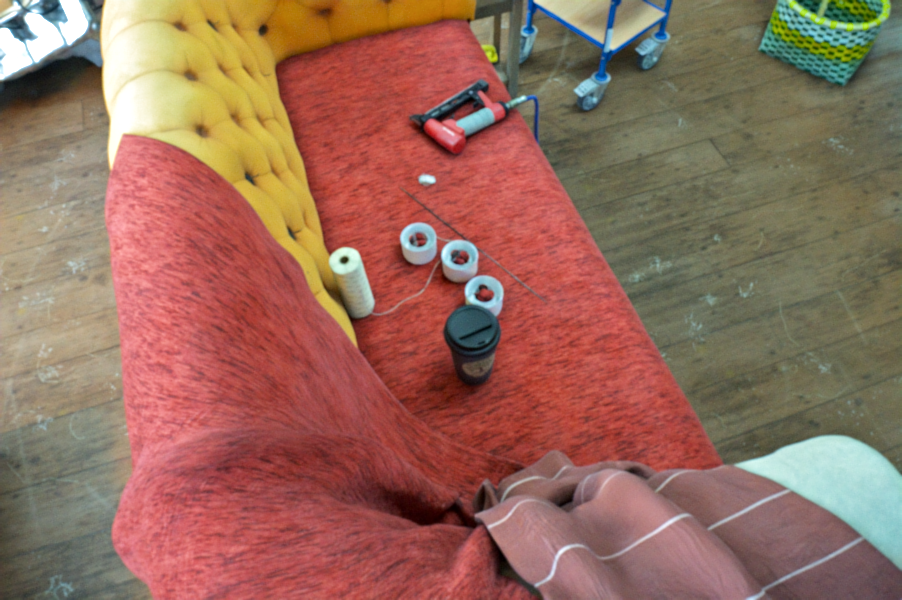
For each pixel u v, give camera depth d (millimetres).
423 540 961
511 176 1771
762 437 2157
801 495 940
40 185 2853
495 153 1816
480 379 1426
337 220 1712
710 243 2567
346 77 1995
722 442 2154
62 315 2502
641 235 2599
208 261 1191
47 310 2516
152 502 979
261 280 1216
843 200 2653
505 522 965
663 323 2390
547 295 1566
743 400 2227
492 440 1383
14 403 2317
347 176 1788
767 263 2509
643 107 2970
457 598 877
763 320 2383
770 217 2622
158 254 1202
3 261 2646
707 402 2228
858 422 2168
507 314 1538
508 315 1537
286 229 1424
